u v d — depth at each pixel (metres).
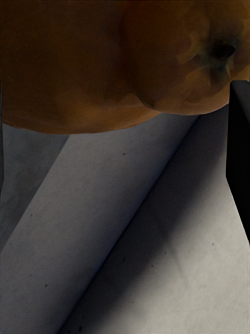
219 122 0.304
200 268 0.305
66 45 0.161
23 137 0.266
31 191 0.282
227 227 0.299
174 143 0.310
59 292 0.326
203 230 0.305
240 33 0.158
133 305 0.322
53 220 0.299
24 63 0.165
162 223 0.316
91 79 0.164
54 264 0.314
